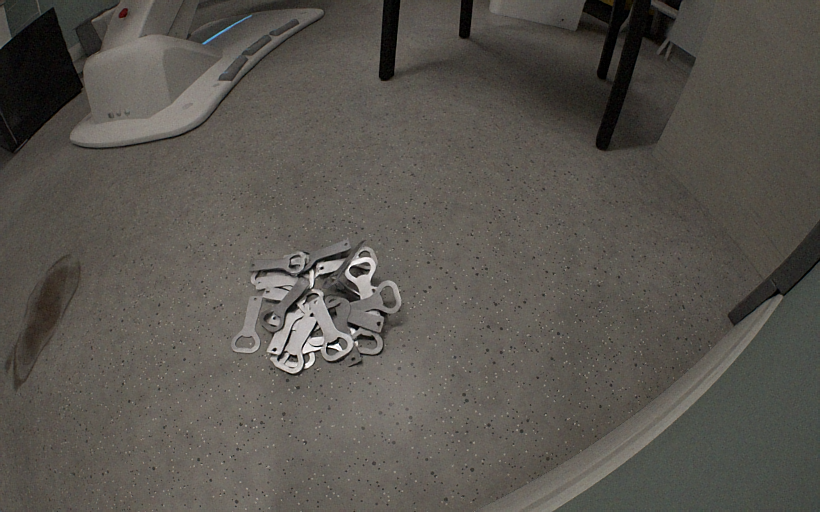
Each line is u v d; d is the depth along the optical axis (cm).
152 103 74.8
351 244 54.5
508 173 64.5
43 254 54.2
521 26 121.3
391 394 41.1
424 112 77.1
